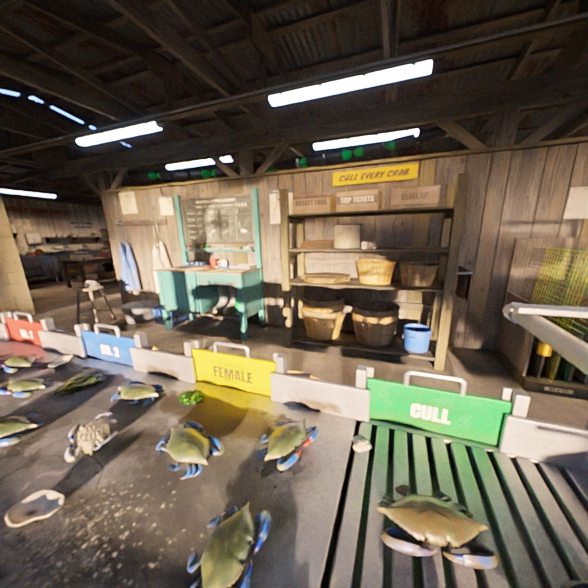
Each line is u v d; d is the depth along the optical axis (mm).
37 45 2066
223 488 479
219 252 3499
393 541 376
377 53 2989
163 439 585
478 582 401
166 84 3192
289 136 2838
